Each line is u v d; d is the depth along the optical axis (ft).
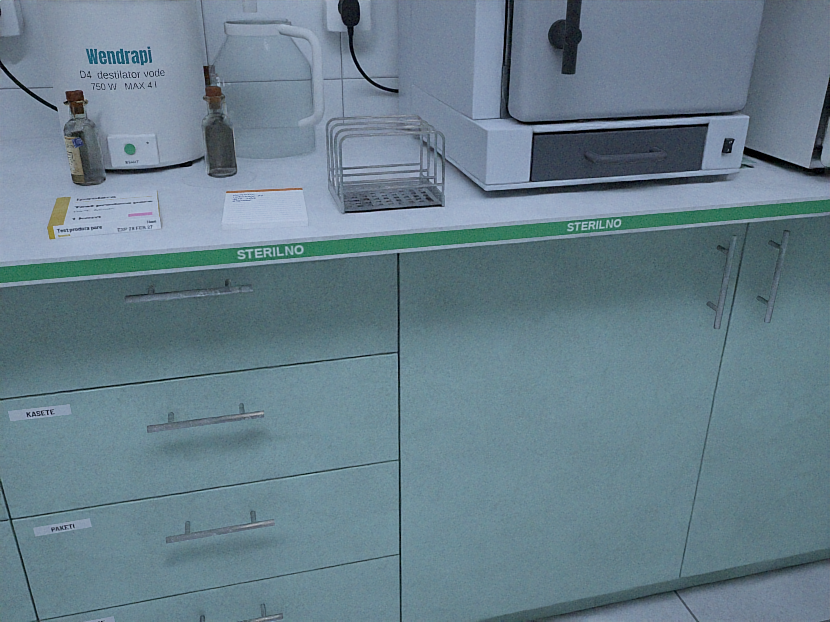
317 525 3.951
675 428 4.326
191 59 3.813
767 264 4.012
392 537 4.113
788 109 3.862
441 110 3.924
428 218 3.185
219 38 4.586
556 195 3.505
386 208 3.279
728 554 4.896
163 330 3.306
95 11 3.468
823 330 4.307
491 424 3.979
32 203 3.346
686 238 3.813
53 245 2.862
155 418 3.466
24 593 3.670
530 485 4.223
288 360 3.520
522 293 3.700
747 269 3.992
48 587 3.687
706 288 3.974
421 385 3.768
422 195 3.448
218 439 3.594
